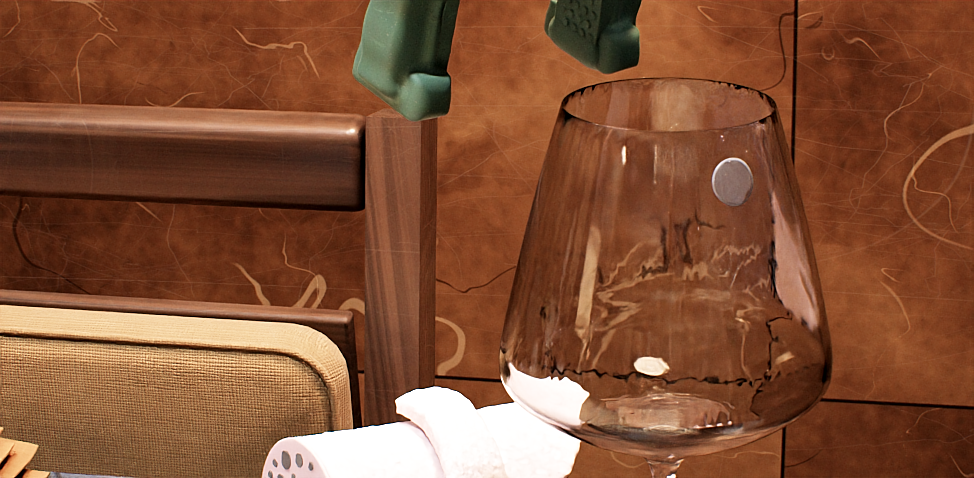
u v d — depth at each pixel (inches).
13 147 42.31
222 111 41.79
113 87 57.20
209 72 56.54
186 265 58.32
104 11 56.61
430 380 42.37
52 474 37.84
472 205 56.20
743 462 56.83
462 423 32.65
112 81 57.16
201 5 56.03
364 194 41.38
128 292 58.91
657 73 54.19
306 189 41.44
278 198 41.64
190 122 41.50
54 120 42.00
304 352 39.94
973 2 52.07
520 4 54.36
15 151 42.34
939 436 55.54
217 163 41.57
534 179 55.66
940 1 52.23
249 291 58.17
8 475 36.36
